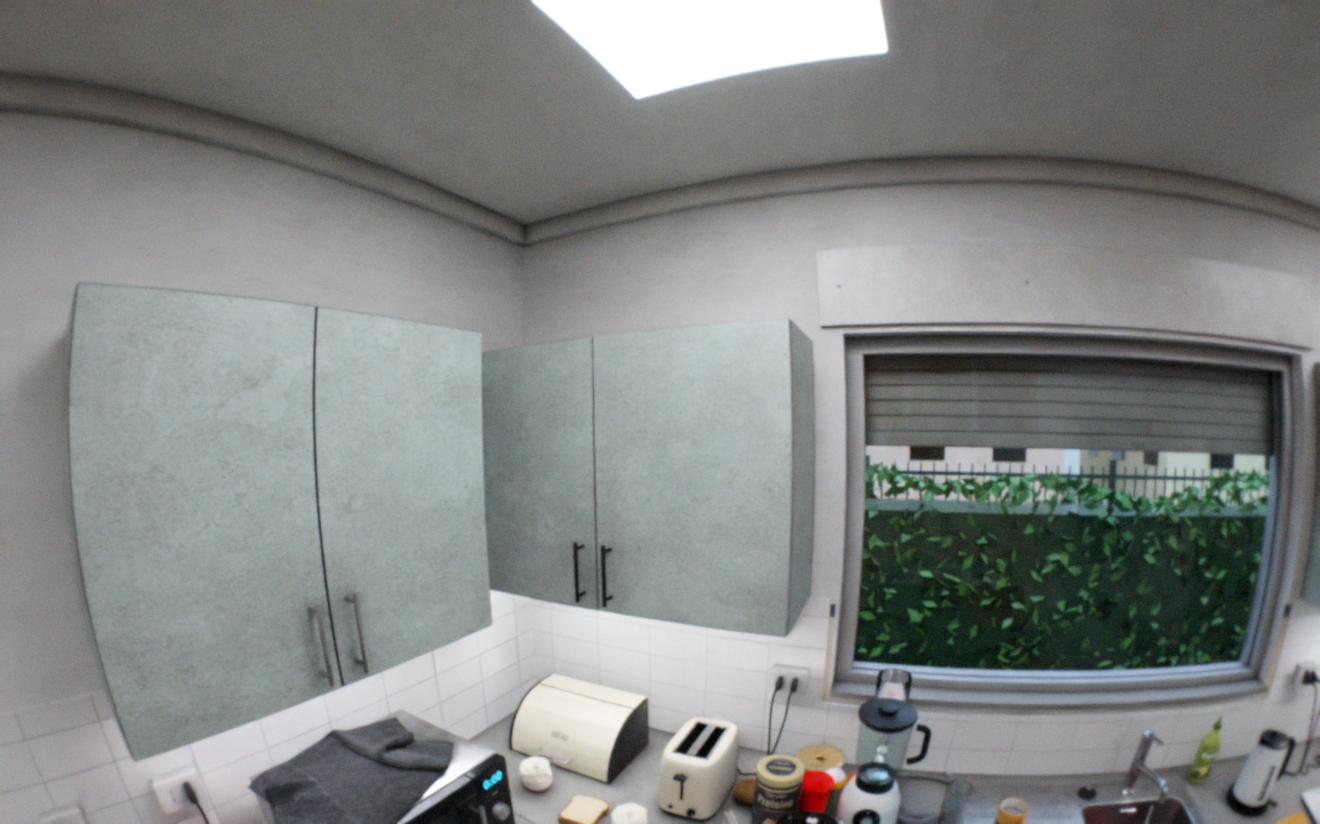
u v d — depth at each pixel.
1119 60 0.510
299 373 0.801
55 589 0.569
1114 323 0.973
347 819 0.772
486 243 1.669
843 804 1.090
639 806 1.184
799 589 1.268
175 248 0.780
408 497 1.037
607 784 1.388
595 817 1.202
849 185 1.281
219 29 0.515
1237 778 0.629
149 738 0.510
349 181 1.151
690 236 1.543
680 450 1.242
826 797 1.128
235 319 0.680
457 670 1.582
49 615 0.548
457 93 0.938
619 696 1.608
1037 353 1.157
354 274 1.226
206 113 0.731
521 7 0.657
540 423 1.427
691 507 1.239
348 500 0.905
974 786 1.148
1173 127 0.610
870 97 0.930
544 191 1.513
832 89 0.924
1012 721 1.161
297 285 1.079
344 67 0.759
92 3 0.269
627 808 1.174
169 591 0.585
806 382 1.288
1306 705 0.545
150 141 0.655
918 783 1.232
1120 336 0.994
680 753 1.261
